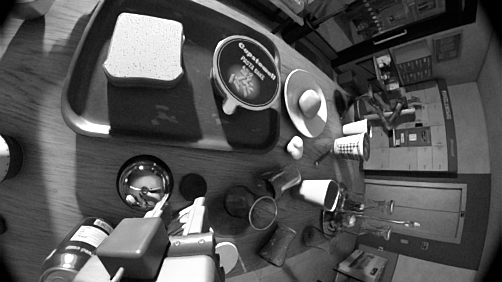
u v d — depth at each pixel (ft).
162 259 0.260
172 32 0.677
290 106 1.233
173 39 0.681
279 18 5.740
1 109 0.286
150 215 0.471
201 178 0.839
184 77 0.816
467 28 2.621
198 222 0.435
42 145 0.421
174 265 0.246
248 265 0.989
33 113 0.393
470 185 4.590
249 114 1.046
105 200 0.578
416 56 4.688
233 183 0.967
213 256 0.292
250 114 1.050
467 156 4.970
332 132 1.689
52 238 0.401
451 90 5.917
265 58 0.926
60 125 0.475
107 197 0.585
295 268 5.845
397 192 8.651
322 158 1.498
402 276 6.399
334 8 4.669
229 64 0.782
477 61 3.481
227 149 0.877
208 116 0.888
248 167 1.034
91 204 0.538
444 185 5.908
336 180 1.705
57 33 0.426
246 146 0.980
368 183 10.621
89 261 0.220
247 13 5.086
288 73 1.317
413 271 5.968
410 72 5.639
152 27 0.619
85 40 0.480
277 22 5.977
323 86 1.650
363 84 9.222
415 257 6.207
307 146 1.398
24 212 0.336
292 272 5.736
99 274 0.196
